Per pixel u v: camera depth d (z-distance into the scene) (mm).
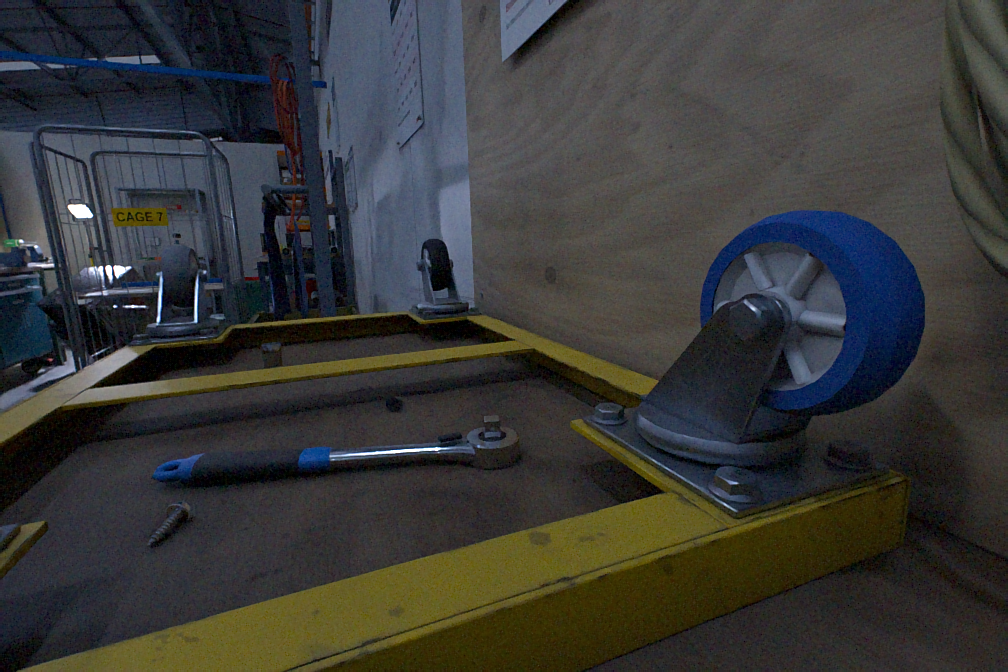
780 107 251
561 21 440
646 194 354
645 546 152
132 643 122
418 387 429
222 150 5486
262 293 3583
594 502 233
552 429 324
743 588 163
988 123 142
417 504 236
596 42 394
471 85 677
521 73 527
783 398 173
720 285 196
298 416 366
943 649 148
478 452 269
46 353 4397
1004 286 178
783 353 174
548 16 439
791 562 170
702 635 154
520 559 147
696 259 315
